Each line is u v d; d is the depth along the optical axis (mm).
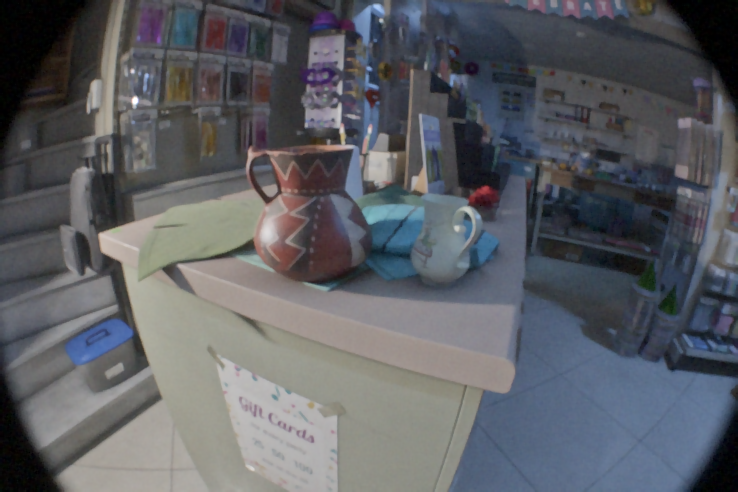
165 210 1222
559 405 1328
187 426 638
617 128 4112
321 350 364
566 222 3393
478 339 273
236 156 1677
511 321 302
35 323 949
